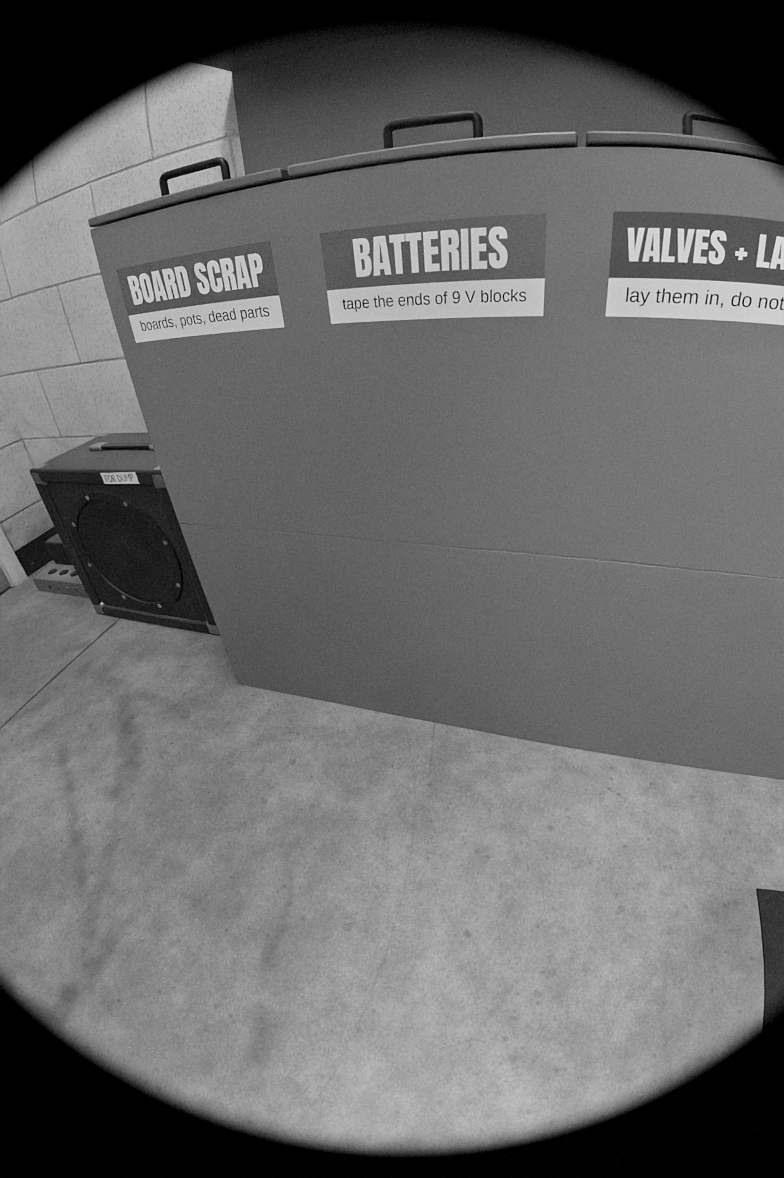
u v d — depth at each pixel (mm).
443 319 543
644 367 509
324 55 704
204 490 789
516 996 570
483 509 663
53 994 568
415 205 483
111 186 946
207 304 608
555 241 466
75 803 841
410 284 530
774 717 710
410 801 818
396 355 581
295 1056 526
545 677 801
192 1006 574
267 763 900
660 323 480
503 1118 454
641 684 751
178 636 1233
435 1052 525
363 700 977
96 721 1008
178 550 1097
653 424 539
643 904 646
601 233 450
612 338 503
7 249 1096
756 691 694
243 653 1007
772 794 757
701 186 398
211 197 529
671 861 692
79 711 1034
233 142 843
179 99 807
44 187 974
